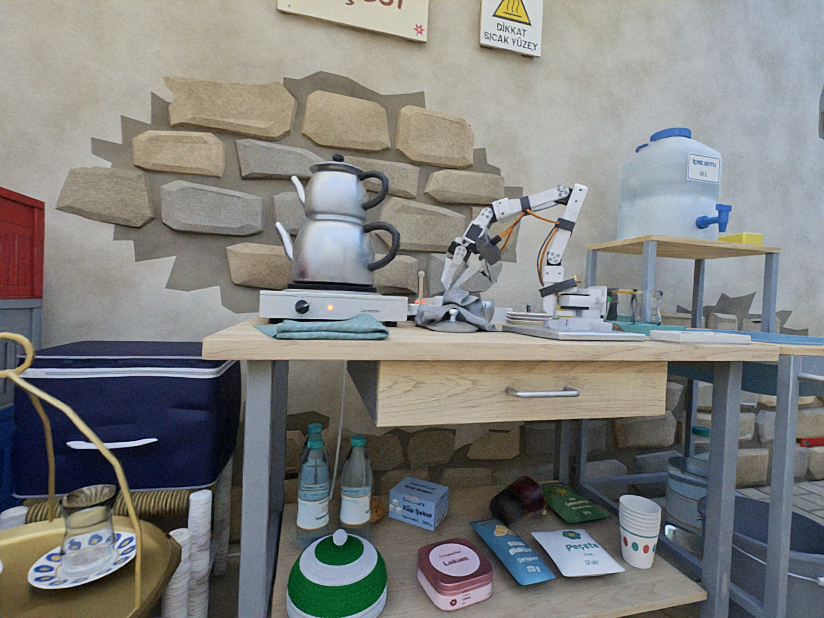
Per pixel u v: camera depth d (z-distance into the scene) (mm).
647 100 1356
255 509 498
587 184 1299
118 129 967
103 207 952
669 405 1421
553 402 605
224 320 1035
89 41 944
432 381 554
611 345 593
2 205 751
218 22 1008
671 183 1033
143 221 980
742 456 1515
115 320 971
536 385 596
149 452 697
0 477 772
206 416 714
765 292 1116
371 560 649
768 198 1523
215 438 730
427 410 553
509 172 1232
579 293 721
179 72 990
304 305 684
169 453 704
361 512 804
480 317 782
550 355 567
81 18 939
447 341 536
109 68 954
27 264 825
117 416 681
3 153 910
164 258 1004
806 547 888
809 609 770
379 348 502
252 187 1057
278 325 478
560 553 749
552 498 977
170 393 701
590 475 1338
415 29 1117
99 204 950
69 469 669
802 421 1589
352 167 812
